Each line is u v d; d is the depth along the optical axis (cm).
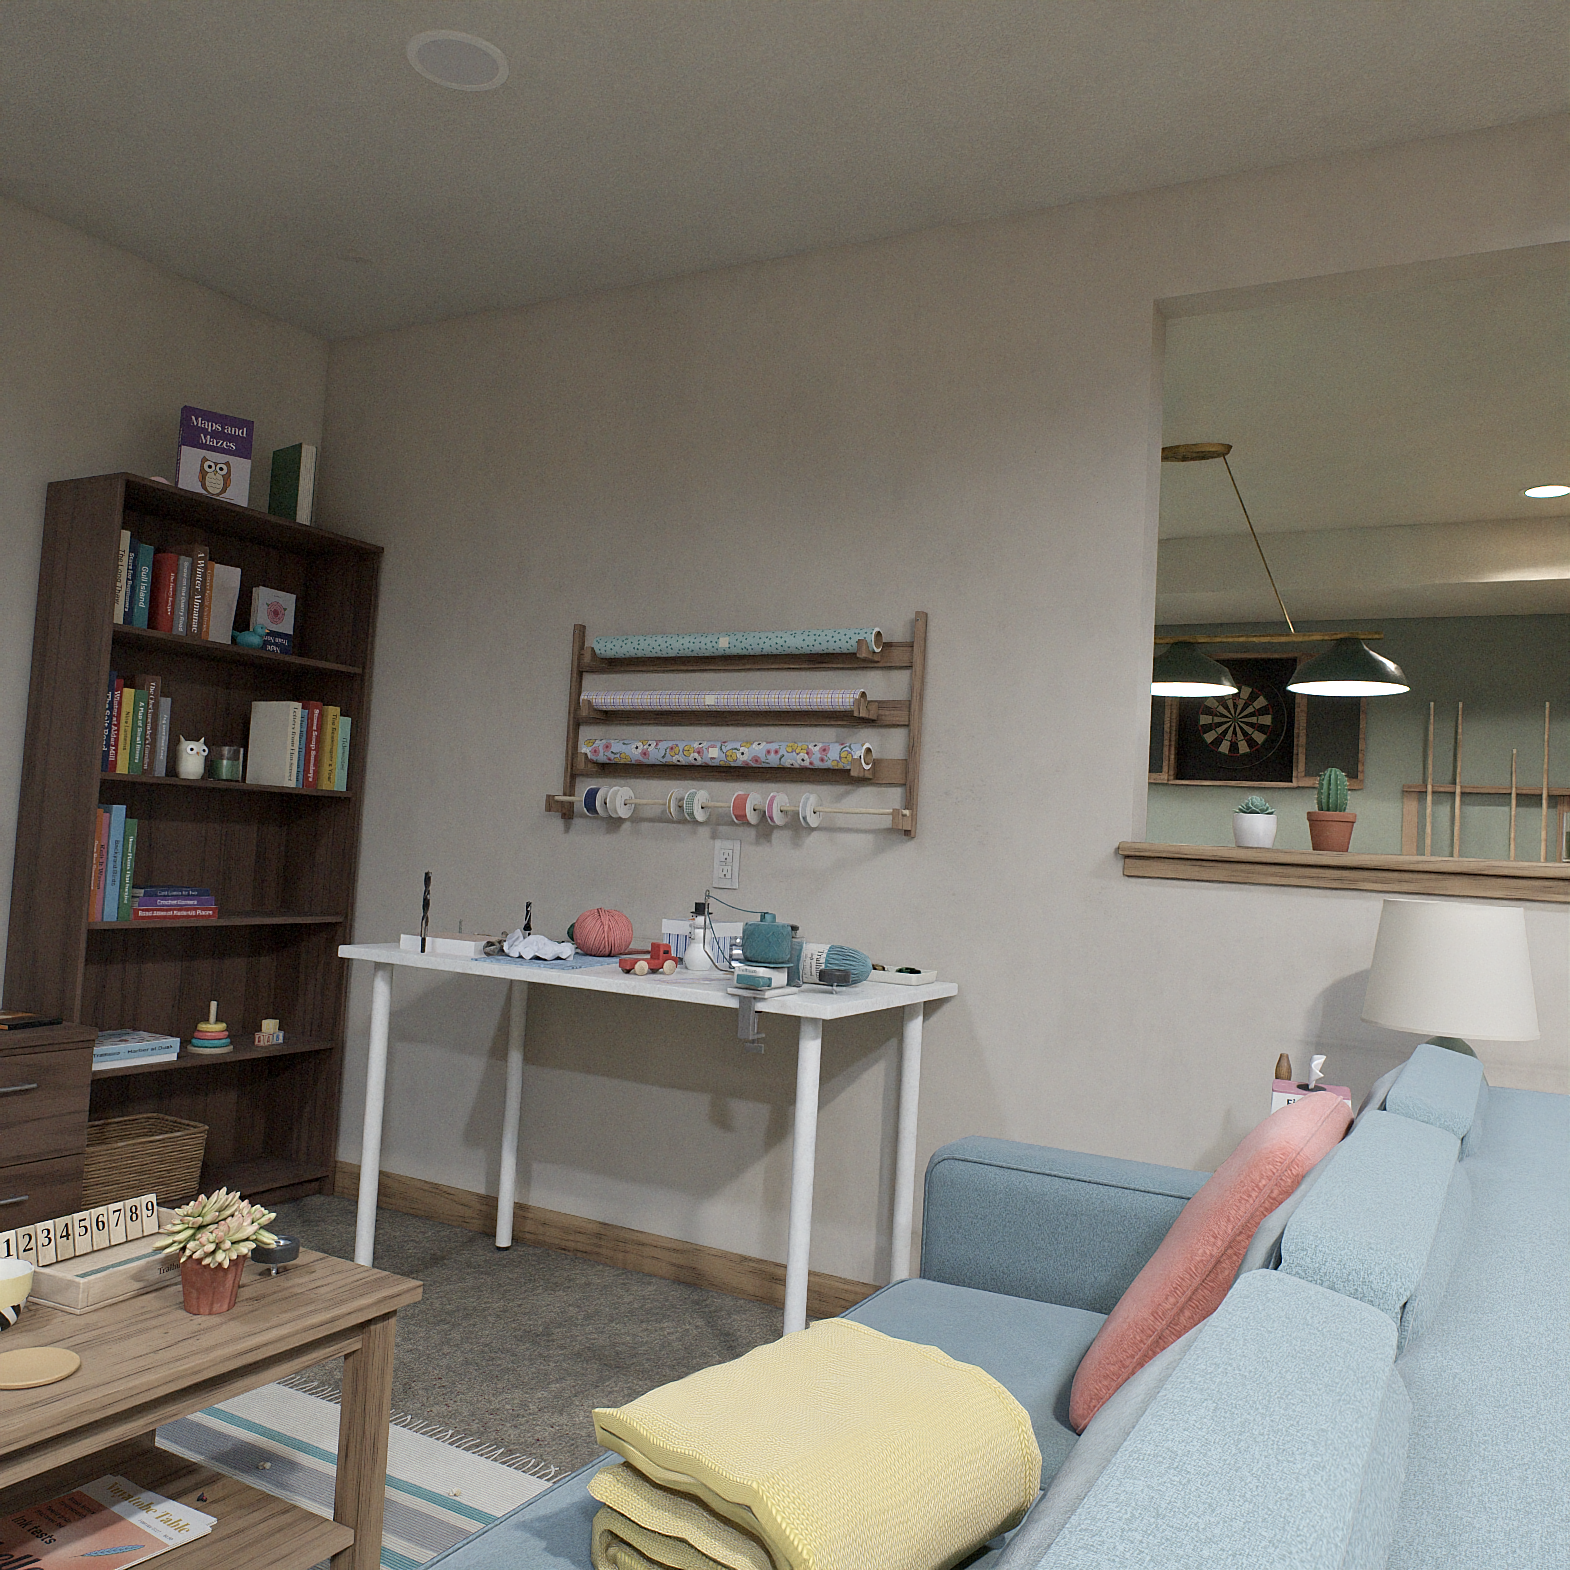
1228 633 636.8
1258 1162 133.3
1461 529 523.1
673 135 268.1
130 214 317.0
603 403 344.2
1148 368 275.7
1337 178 260.2
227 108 266.7
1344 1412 51.9
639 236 314.6
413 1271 308.6
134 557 314.8
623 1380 253.8
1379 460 451.9
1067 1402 149.5
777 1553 94.6
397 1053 361.7
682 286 334.8
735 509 322.2
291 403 384.7
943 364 298.3
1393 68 231.5
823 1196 297.2
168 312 349.3
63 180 301.3
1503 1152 122.3
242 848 371.1
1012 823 282.5
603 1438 106.8
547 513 350.4
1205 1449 46.2
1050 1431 140.9
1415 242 252.5
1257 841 259.8
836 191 287.5
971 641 290.1
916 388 301.1
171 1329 154.0
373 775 373.8
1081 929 273.7
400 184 295.1
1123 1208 185.3
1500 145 246.5
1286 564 554.2
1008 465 289.0
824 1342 122.6
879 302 307.4
